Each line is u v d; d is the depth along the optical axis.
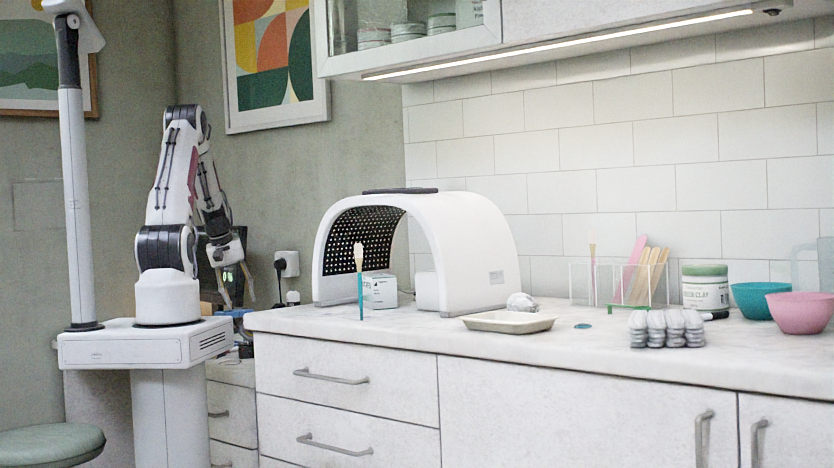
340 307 2.266
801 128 1.819
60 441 2.598
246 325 2.228
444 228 2.020
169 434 2.127
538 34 1.867
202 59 3.312
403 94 2.592
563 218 2.234
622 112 2.101
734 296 1.782
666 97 2.021
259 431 2.234
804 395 1.285
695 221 1.990
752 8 1.606
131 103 3.322
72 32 2.139
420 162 2.562
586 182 2.181
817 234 1.810
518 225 2.332
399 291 2.576
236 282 2.964
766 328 1.658
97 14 3.235
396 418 1.889
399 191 2.130
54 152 3.130
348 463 2.005
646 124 2.059
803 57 1.808
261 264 3.136
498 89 2.351
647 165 2.064
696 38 1.963
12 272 3.034
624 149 2.103
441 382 1.792
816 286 1.817
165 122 2.404
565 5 1.816
